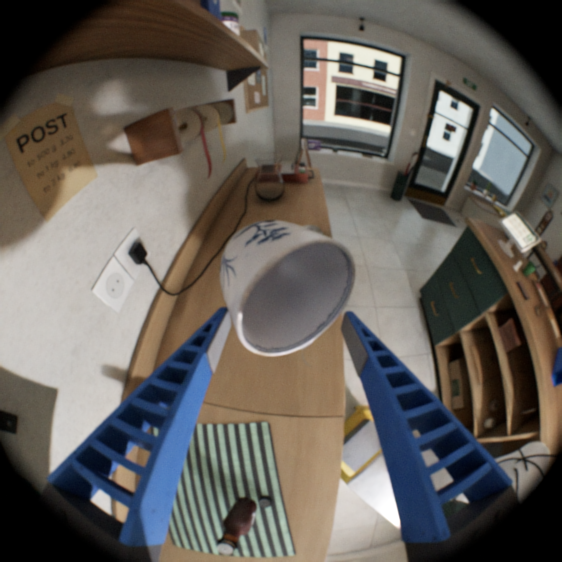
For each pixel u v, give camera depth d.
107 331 0.262
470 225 0.756
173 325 0.448
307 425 0.308
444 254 1.840
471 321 0.759
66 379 0.144
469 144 1.537
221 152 0.722
